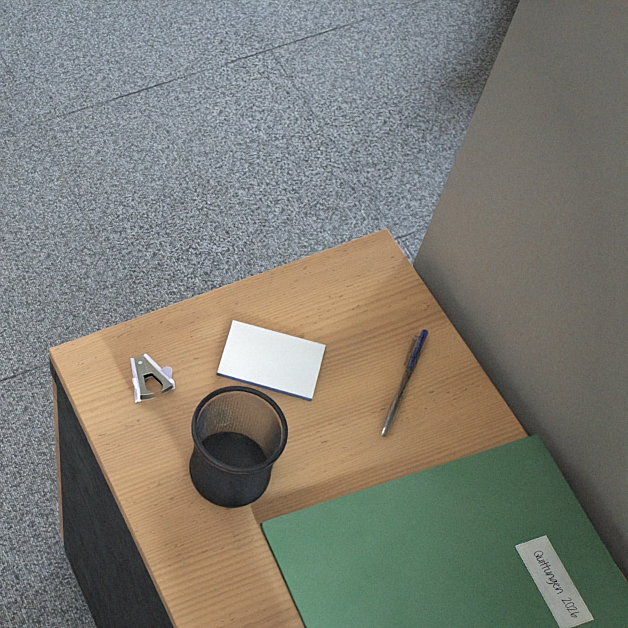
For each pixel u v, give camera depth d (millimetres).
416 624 1154
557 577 1177
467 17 2433
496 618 1156
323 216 2169
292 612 1170
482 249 1285
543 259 1185
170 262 2120
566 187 1112
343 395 1297
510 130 1165
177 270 2111
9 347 2031
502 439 1267
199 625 1164
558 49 1058
